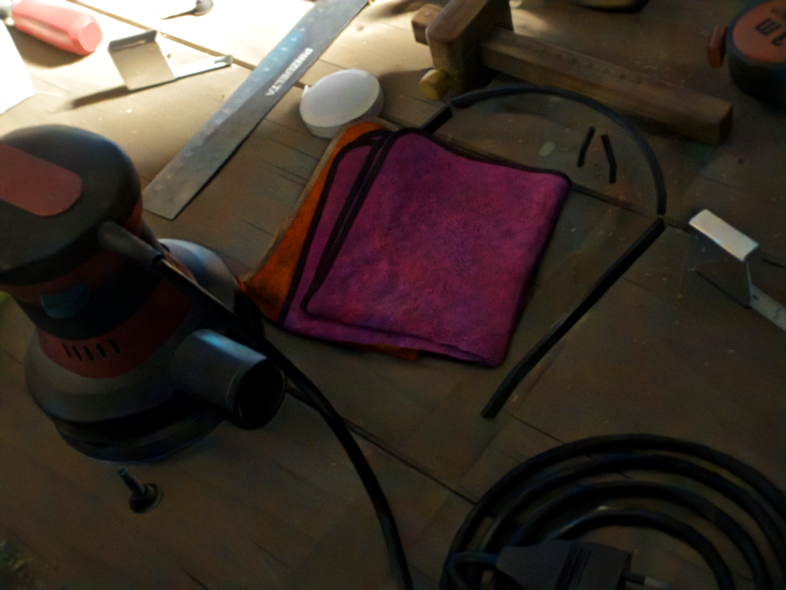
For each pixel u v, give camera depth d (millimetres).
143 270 576
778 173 613
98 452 617
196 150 763
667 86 645
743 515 501
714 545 496
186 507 589
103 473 619
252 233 702
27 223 531
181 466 606
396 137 638
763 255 584
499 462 552
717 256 556
